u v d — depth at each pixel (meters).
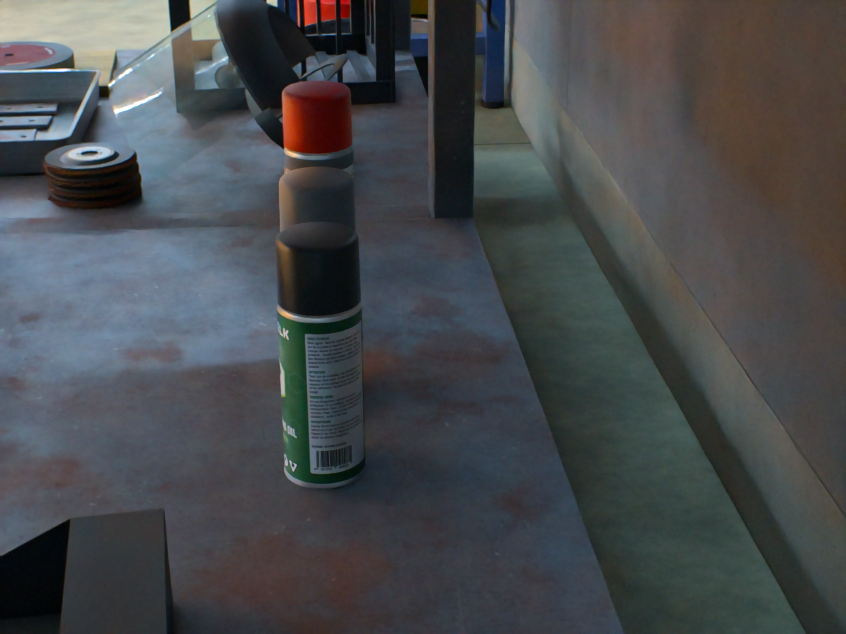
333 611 0.925
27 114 2.009
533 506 1.043
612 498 1.426
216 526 1.020
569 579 0.957
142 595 0.817
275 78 1.690
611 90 1.885
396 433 1.147
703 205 1.477
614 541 1.353
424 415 1.176
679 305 1.587
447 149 1.585
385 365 1.264
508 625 0.910
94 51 2.311
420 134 1.929
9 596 0.910
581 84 2.082
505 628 0.907
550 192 2.304
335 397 1.037
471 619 0.916
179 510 1.040
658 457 1.502
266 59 1.689
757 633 1.220
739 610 1.251
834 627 1.151
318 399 1.035
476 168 2.422
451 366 1.262
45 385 1.230
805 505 1.208
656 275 1.685
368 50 2.319
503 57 2.732
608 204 1.932
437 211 1.616
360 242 1.549
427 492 1.062
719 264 1.429
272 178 1.755
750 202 1.322
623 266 1.857
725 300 1.413
